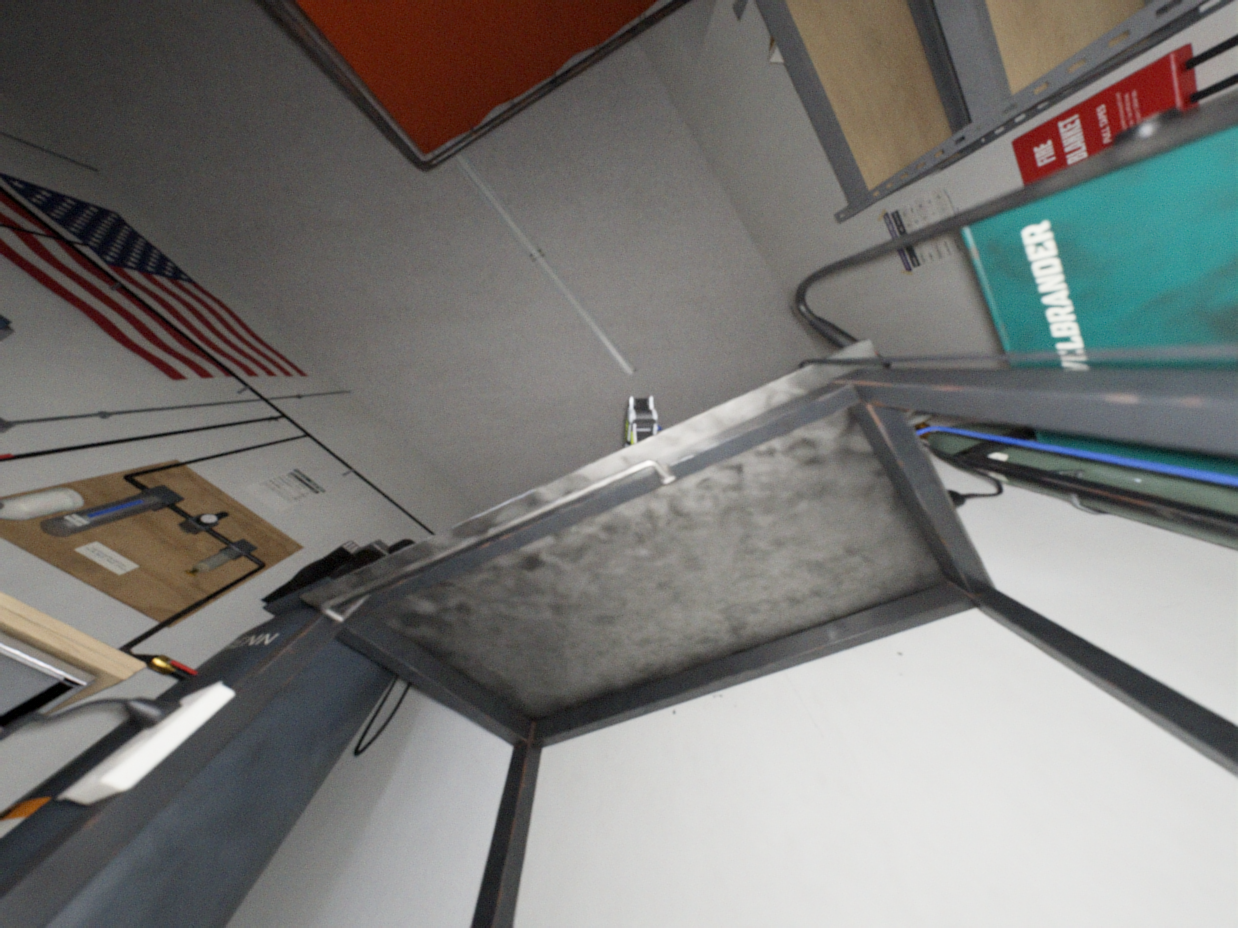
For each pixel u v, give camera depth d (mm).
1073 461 627
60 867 312
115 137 2044
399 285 2369
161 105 1993
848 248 1706
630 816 639
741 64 1508
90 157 2077
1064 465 636
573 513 552
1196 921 348
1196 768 424
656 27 1754
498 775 832
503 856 599
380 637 672
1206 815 394
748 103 1613
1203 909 351
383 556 1516
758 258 2347
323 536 1741
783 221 1948
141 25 1868
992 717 543
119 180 2121
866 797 527
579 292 2406
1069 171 265
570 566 655
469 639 722
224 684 820
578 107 2031
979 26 654
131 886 541
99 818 340
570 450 2855
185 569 1237
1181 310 340
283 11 617
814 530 634
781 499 607
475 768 878
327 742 844
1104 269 365
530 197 2193
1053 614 627
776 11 921
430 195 2179
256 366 2076
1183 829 393
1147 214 317
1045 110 876
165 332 1771
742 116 1691
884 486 601
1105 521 731
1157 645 533
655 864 565
